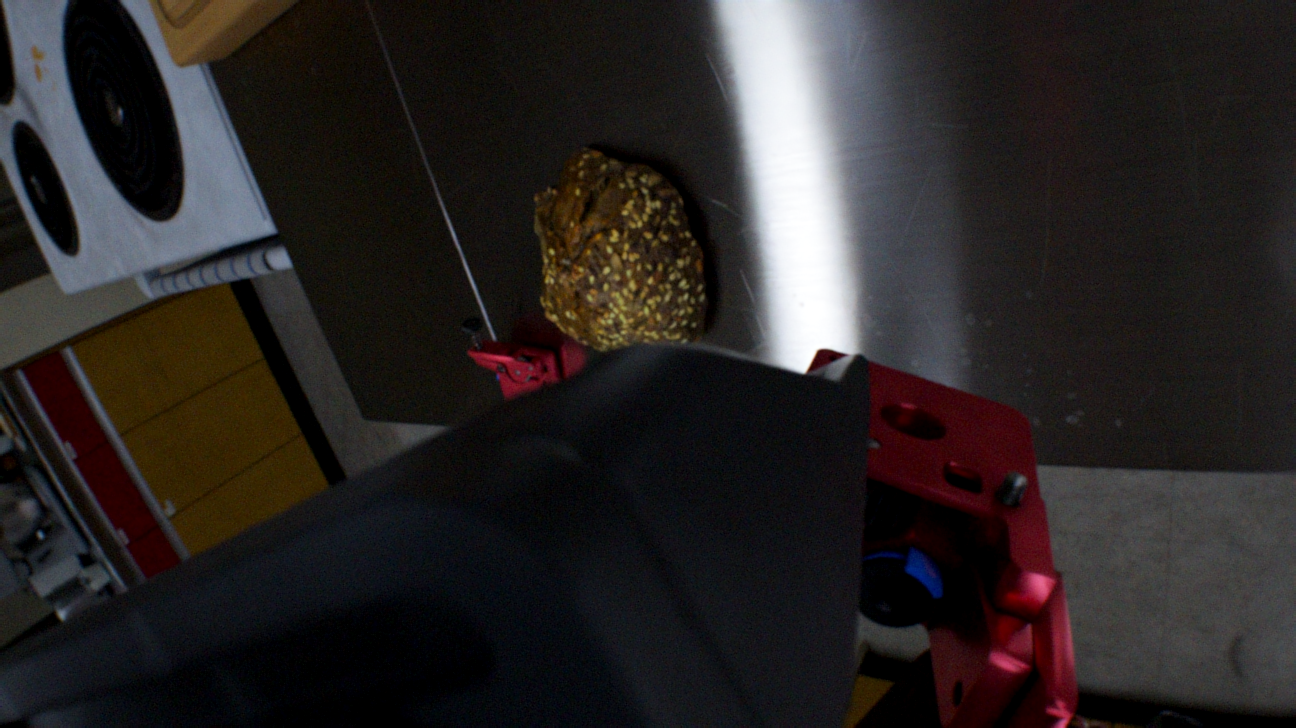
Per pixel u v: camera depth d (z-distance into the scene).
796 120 0.301
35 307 1.915
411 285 0.501
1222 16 0.205
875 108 0.282
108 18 0.611
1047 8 0.234
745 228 0.338
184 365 2.316
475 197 0.426
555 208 0.366
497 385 0.499
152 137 0.596
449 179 0.431
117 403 2.132
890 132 0.283
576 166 0.356
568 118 0.364
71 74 0.644
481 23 0.366
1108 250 0.258
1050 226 0.266
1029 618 0.078
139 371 2.193
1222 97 0.216
